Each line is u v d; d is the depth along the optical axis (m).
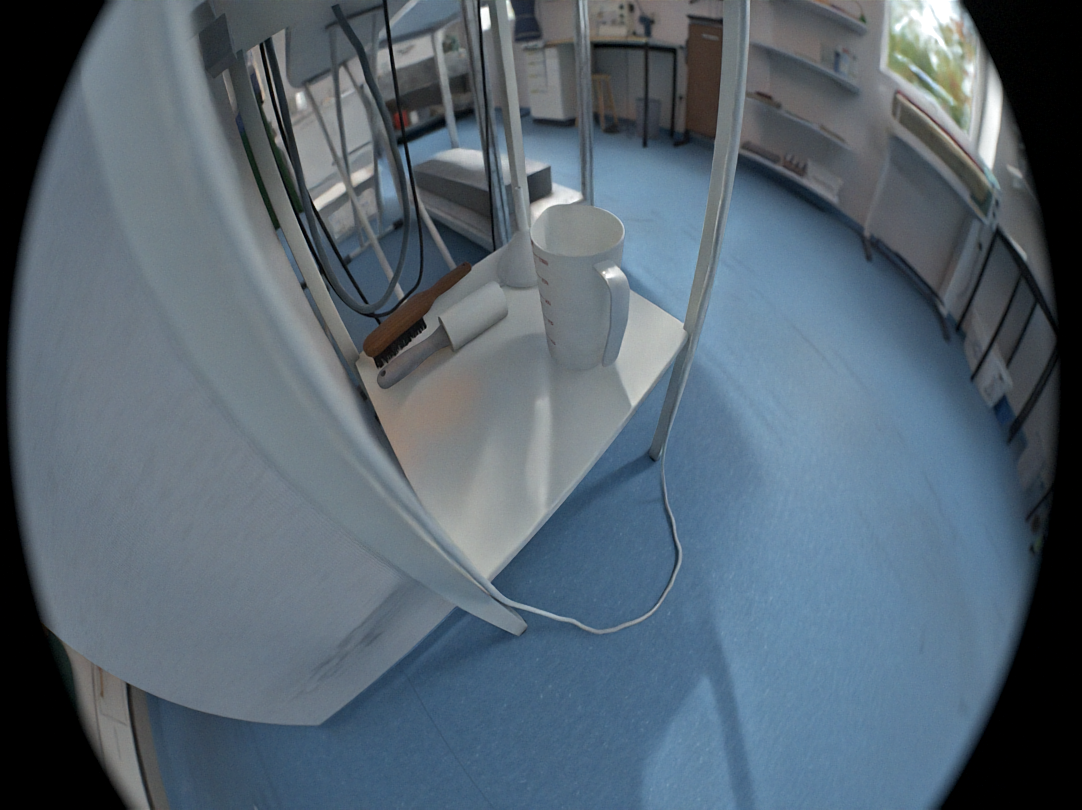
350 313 1.175
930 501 0.351
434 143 3.020
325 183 2.882
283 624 0.212
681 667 0.421
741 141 1.789
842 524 0.464
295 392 0.075
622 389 0.389
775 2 0.881
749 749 0.289
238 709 0.176
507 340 0.464
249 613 0.174
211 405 0.115
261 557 0.173
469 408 0.401
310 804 0.249
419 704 0.429
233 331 0.054
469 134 2.961
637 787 0.309
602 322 0.362
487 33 2.992
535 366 0.428
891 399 0.589
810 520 0.500
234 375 0.058
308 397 0.081
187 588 0.113
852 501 0.482
